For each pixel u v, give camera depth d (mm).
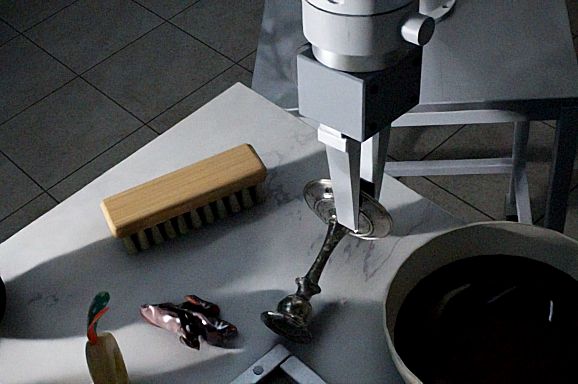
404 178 2031
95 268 781
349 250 754
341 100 610
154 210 760
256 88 1189
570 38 1165
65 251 799
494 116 1131
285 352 684
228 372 693
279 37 1253
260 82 1196
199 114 893
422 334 676
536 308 680
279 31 1262
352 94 600
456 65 1162
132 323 737
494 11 1223
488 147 2056
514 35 1184
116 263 782
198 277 758
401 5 567
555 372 644
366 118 607
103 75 2432
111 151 2229
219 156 789
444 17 1224
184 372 699
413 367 655
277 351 686
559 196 1226
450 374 655
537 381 641
